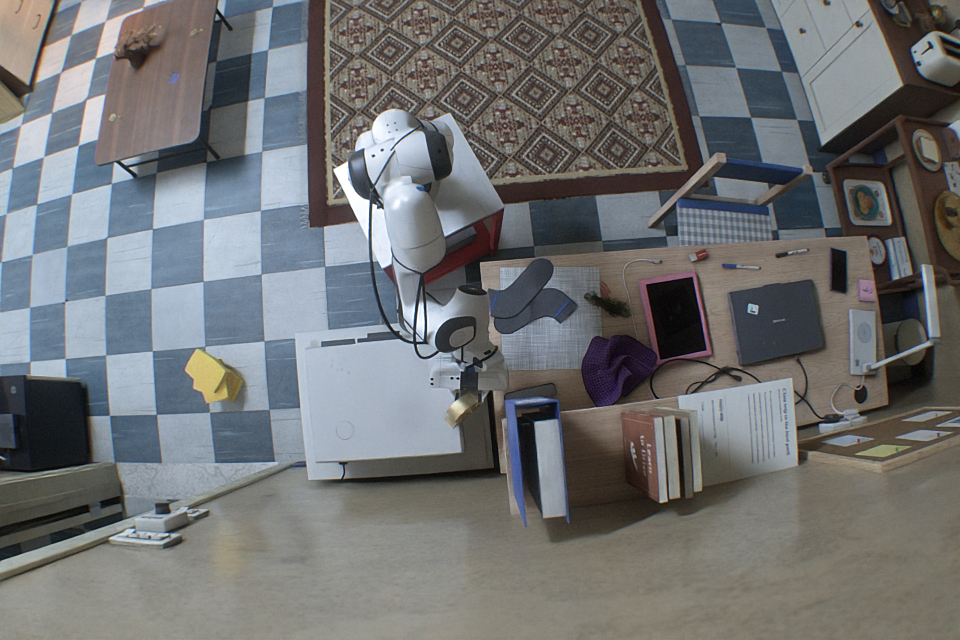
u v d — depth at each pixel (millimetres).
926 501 651
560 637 533
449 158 1125
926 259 2228
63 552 776
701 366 1657
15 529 1597
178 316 2422
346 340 1607
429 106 2545
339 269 2451
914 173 1759
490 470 1818
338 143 2522
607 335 1668
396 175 1112
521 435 1170
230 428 2362
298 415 2372
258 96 2560
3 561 644
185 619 585
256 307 2429
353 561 883
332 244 2465
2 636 403
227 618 605
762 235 2018
